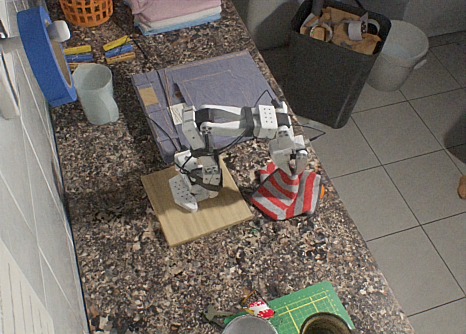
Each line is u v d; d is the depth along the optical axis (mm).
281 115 909
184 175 1039
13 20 919
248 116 889
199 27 1441
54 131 1188
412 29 2550
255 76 1279
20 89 781
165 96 1221
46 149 945
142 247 1017
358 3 3074
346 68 2127
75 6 1353
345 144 2396
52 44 622
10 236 460
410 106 2569
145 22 1361
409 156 2371
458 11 2754
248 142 1194
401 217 2166
